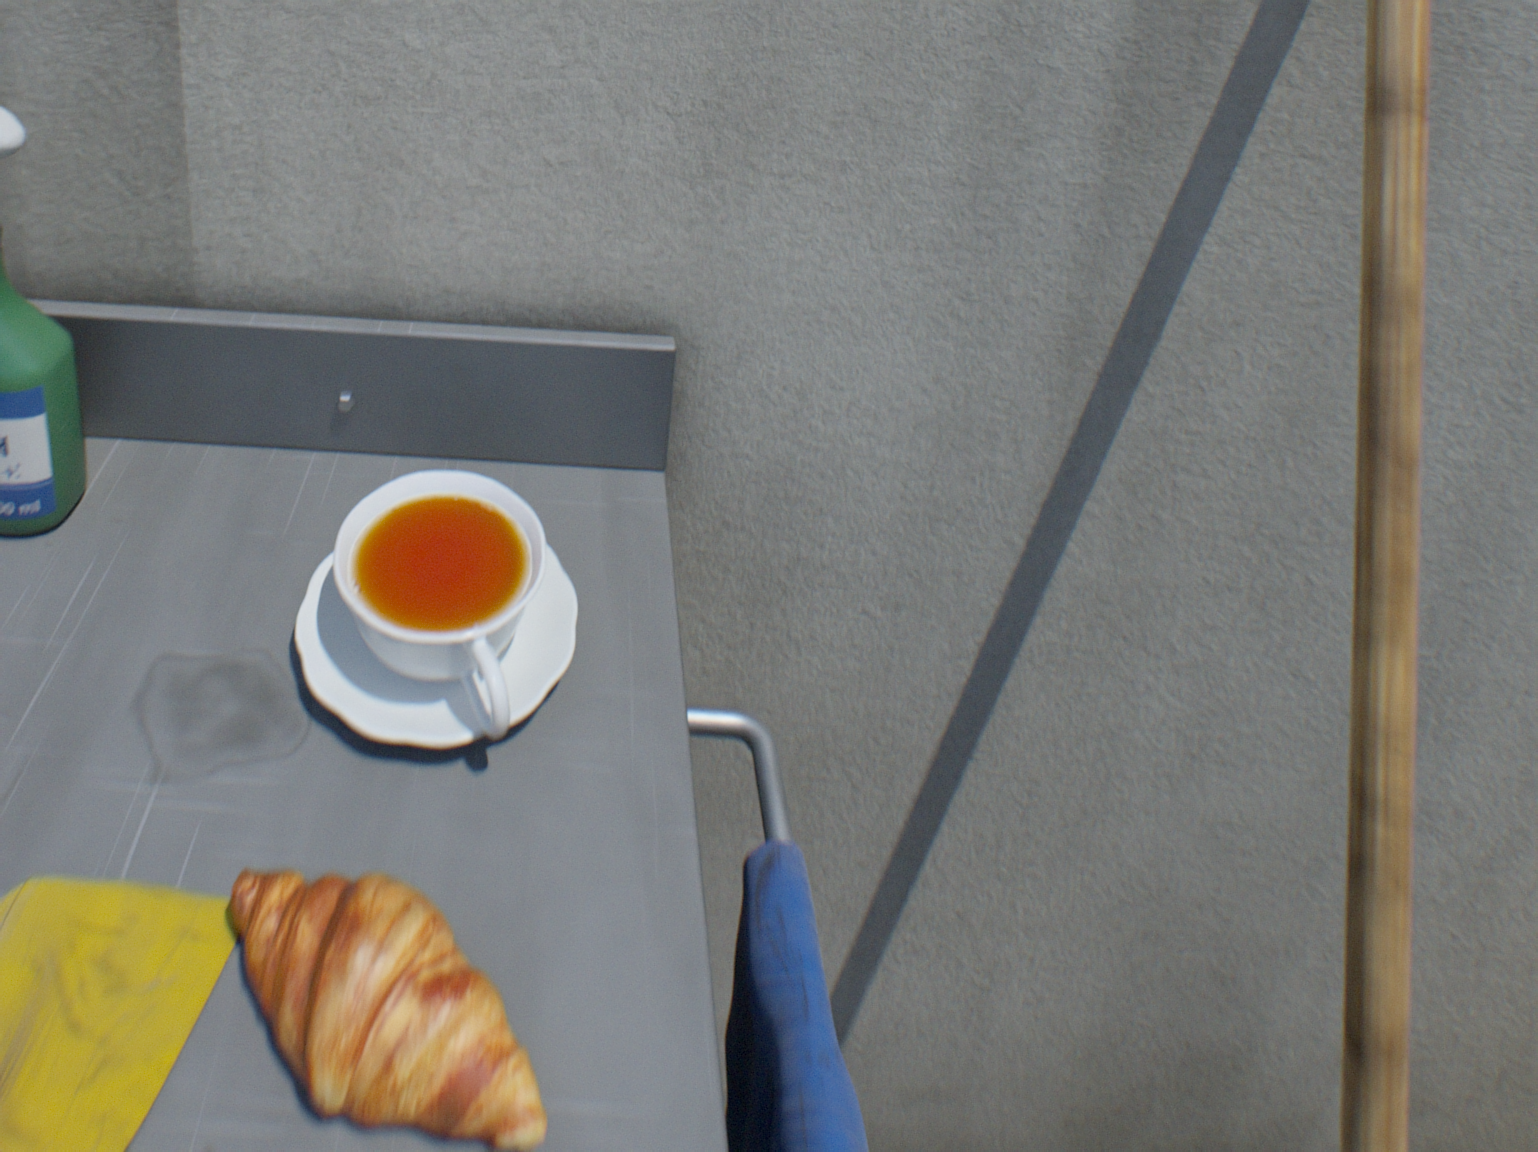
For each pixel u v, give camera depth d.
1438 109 0.613
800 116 0.628
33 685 0.517
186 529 0.613
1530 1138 0.861
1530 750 0.746
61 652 0.535
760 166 0.638
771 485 0.704
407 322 0.660
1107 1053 0.850
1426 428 0.674
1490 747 0.746
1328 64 0.607
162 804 0.467
